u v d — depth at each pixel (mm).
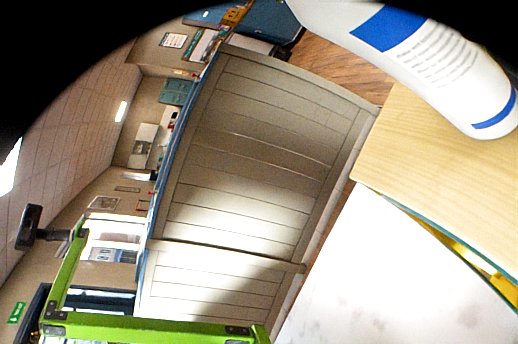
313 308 565
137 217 4647
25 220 396
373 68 1501
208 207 1573
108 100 3896
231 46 965
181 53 3767
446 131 185
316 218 1861
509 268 154
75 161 3658
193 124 1223
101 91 3140
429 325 355
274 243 1879
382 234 428
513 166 142
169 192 1418
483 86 106
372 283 442
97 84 2730
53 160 2578
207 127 1270
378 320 429
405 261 391
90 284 2746
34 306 2113
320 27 90
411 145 218
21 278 2270
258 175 1559
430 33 79
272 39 2651
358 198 474
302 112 1383
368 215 453
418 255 372
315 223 1882
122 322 432
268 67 1134
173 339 478
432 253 353
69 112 2299
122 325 428
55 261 2761
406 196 226
